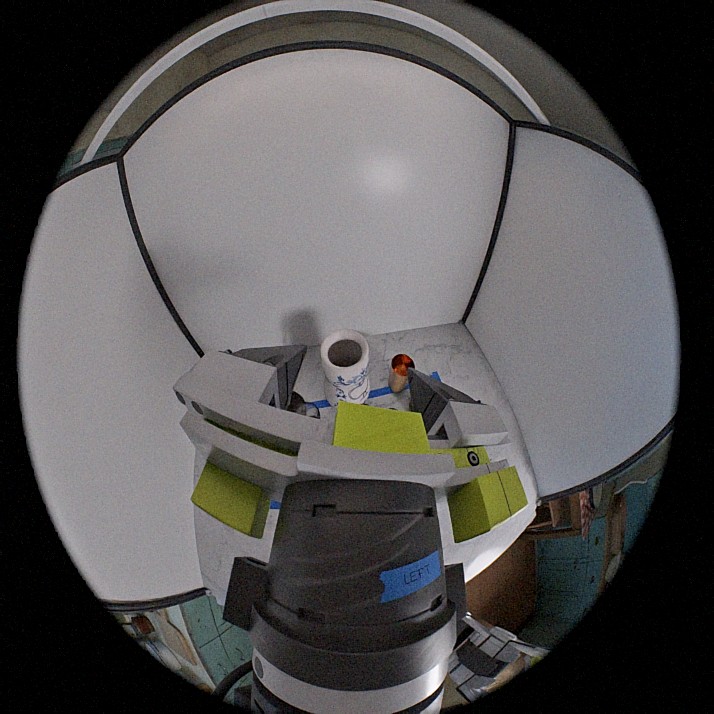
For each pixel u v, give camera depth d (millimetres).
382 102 159
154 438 253
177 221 239
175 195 184
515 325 460
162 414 316
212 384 56
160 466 240
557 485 176
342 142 245
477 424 67
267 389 66
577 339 181
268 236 388
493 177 276
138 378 234
